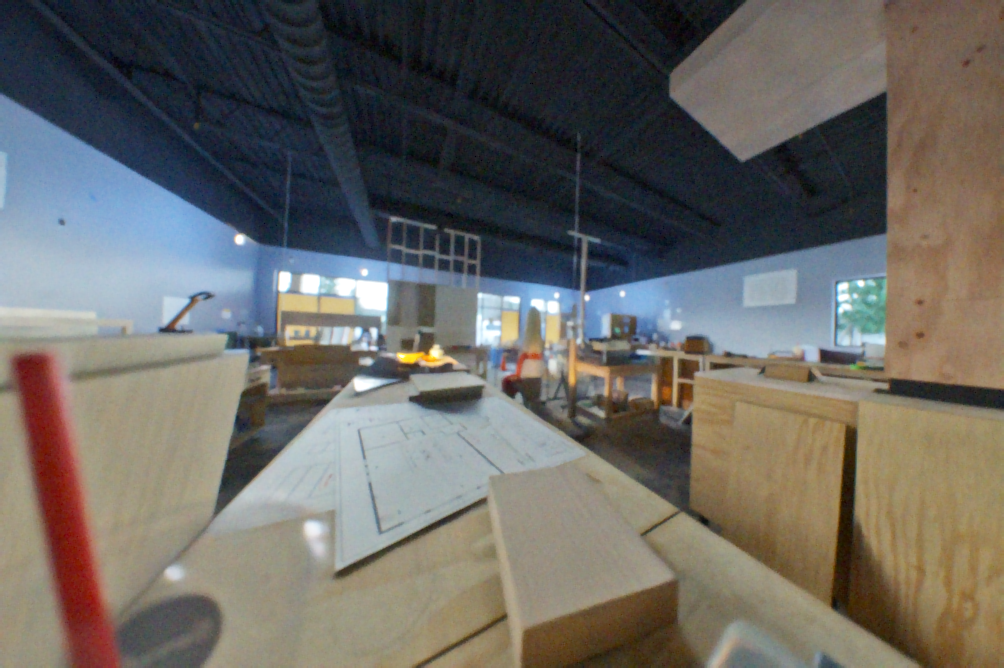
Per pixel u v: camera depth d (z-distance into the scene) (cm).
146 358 17.9
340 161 324.7
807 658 16.1
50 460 5.4
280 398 318.0
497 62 277.0
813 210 496.6
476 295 653.3
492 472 37.4
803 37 109.1
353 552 23.2
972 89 79.7
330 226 664.6
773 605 19.5
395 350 560.9
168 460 19.4
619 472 38.7
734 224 621.8
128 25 246.7
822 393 95.9
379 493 31.7
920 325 88.3
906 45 91.5
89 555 5.9
